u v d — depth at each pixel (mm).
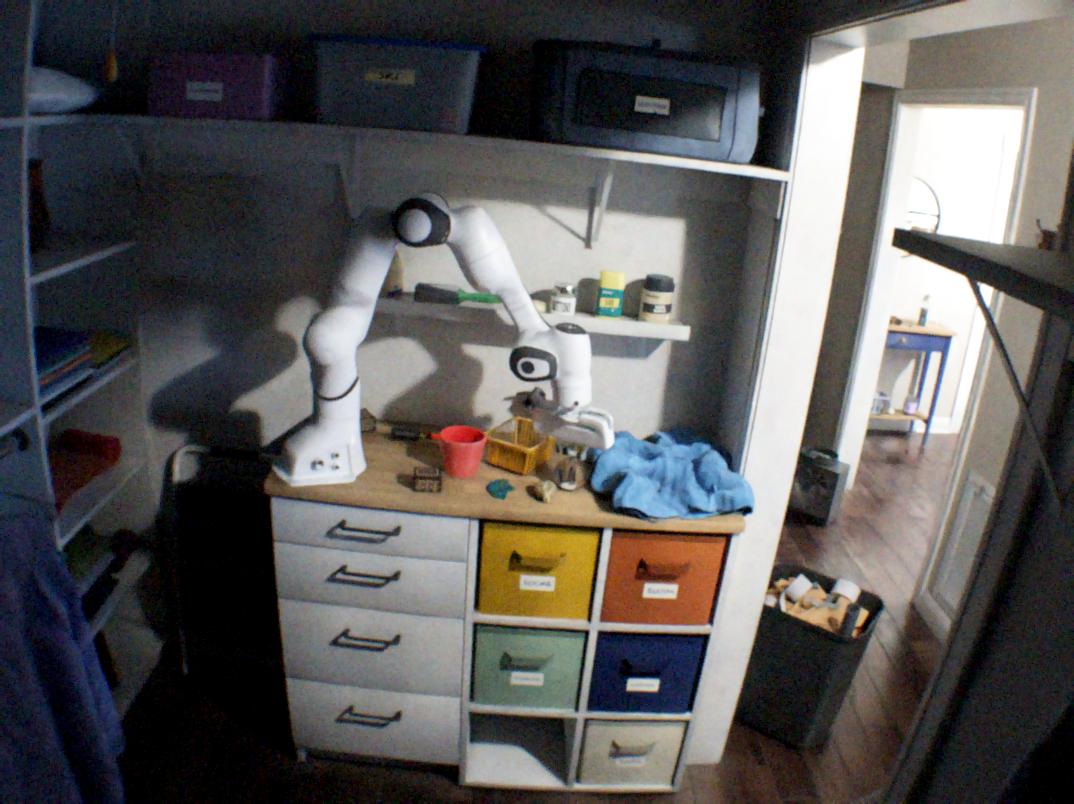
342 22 1826
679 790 1986
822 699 2097
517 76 1893
